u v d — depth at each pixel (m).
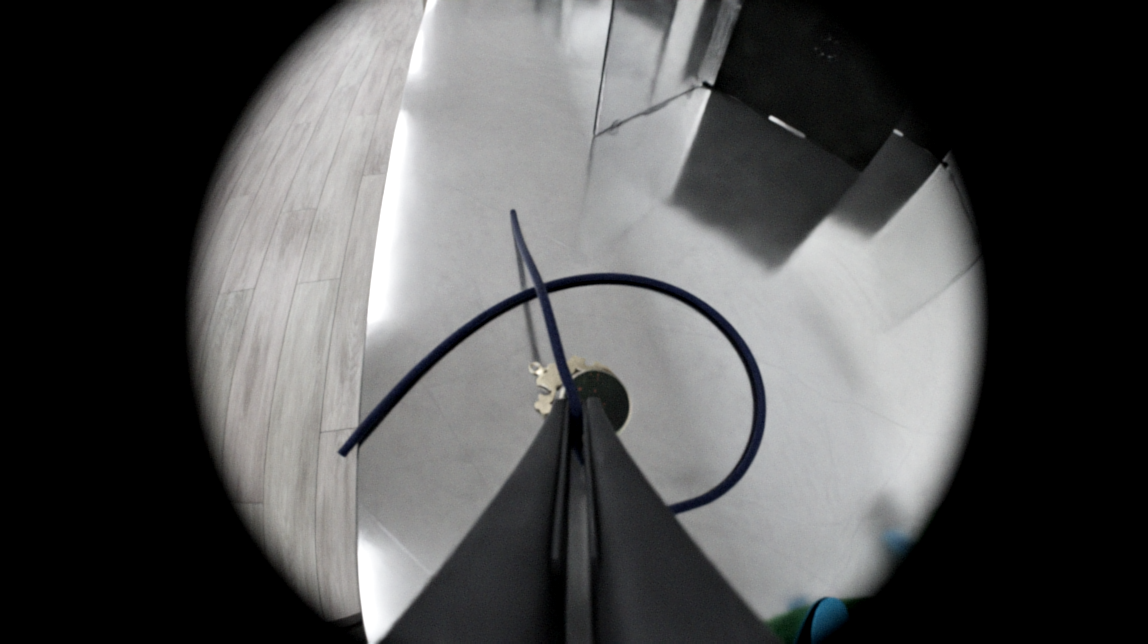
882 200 0.216
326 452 0.954
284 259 1.283
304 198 1.465
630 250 0.160
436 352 0.120
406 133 0.189
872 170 0.236
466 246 0.150
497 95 0.220
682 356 0.134
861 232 0.192
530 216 0.164
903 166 0.252
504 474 0.105
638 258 0.158
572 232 0.162
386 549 0.090
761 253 0.170
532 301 0.139
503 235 0.156
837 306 0.158
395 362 0.119
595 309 0.141
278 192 1.471
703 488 0.110
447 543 0.093
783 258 0.170
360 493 0.097
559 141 0.199
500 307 0.133
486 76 0.234
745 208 0.187
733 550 0.100
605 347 0.132
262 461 0.905
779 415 0.126
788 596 0.094
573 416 0.091
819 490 0.112
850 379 0.138
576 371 0.126
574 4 0.349
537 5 0.335
